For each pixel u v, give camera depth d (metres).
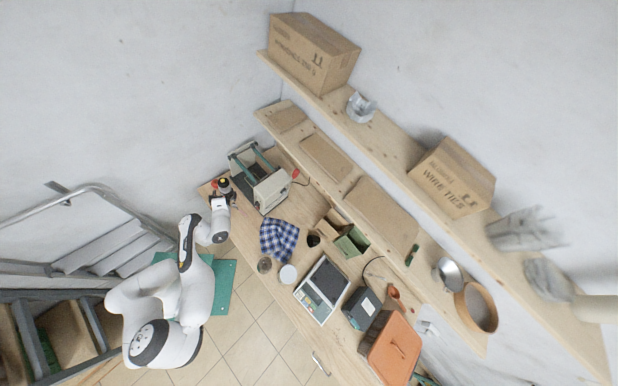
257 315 1.587
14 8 0.330
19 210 0.561
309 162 0.899
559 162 0.450
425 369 1.672
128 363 0.481
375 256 1.258
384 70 0.653
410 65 0.588
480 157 0.574
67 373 0.705
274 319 1.606
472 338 0.667
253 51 0.804
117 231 0.914
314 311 0.957
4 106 0.402
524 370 0.854
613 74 0.335
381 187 0.947
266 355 1.460
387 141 0.642
